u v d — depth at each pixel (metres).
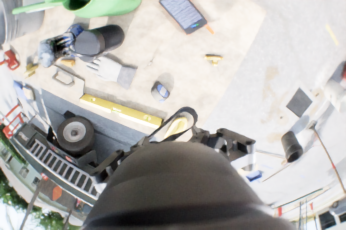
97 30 0.304
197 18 0.344
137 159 0.052
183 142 0.062
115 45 0.407
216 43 0.407
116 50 0.476
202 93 0.542
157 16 0.377
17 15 0.189
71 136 1.709
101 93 0.624
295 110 1.284
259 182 2.265
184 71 0.497
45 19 0.359
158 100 0.519
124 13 0.360
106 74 0.521
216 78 0.491
